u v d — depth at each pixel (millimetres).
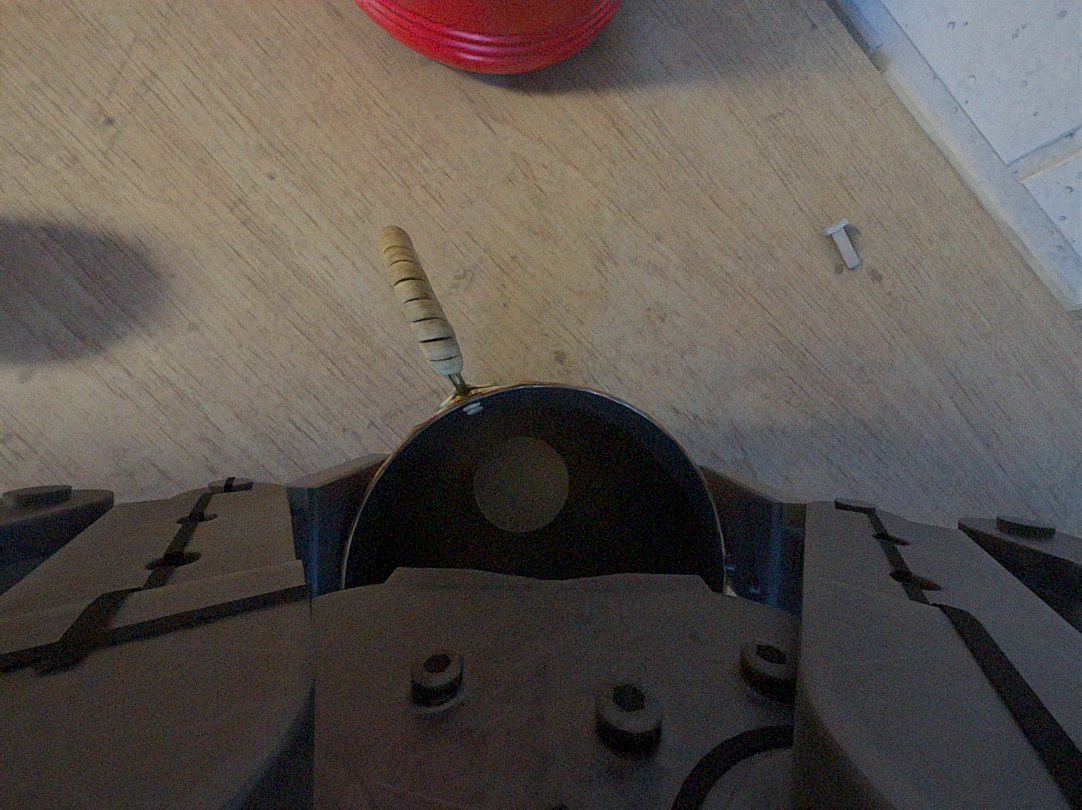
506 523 200
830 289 235
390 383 197
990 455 244
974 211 252
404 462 80
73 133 183
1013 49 218
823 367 231
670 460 88
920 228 246
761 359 226
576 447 160
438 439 90
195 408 184
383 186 201
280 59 198
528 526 202
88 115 184
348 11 203
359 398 195
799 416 228
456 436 104
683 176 225
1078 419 255
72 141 183
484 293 206
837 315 235
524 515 202
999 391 248
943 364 243
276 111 196
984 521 56
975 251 250
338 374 194
